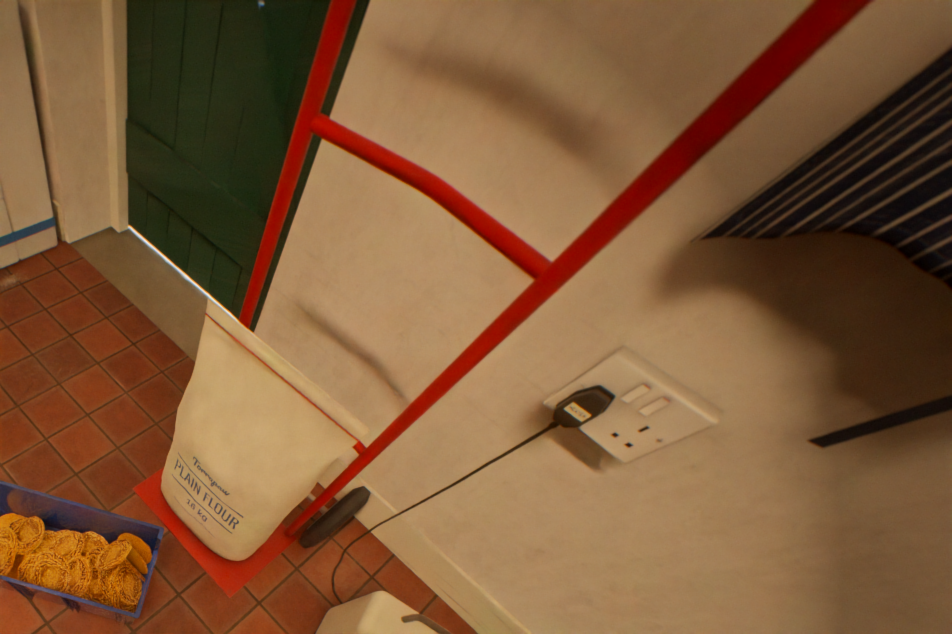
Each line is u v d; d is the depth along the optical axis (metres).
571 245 0.319
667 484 0.505
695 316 0.412
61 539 0.817
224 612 0.856
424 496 0.798
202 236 1.111
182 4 0.804
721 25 0.318
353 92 0.516
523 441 0.566
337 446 0.497
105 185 1.210
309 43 0.687
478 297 0.542
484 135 0.451
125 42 0.939
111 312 1.173
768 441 0.423
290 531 0.902
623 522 0.565
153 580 0.869
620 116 0.377
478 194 0.483
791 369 0.386
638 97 0.364
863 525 0.408
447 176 0.494
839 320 0.353
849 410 0.375
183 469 0.731
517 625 0.798
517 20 0.389
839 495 0.408
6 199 1.067
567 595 0.691
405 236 0.565
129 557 0.833
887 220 0.292
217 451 0.614
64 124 1.020
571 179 0.421
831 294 0.349
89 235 1.300
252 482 0.601
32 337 1.108
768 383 0.401
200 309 1.213
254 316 1.136
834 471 0.402
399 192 0.541
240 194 0.949
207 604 0.860
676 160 0.259
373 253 0.610
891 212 0.289
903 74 0.281
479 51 0.418
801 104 0.312
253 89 0.784
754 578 0.494
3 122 0.939
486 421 0.626
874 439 0.374
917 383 0.342
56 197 1.176
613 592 0.630
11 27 0.831
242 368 0.535
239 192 0.948
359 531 0.963
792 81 0.310
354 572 0.920
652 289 0.423
